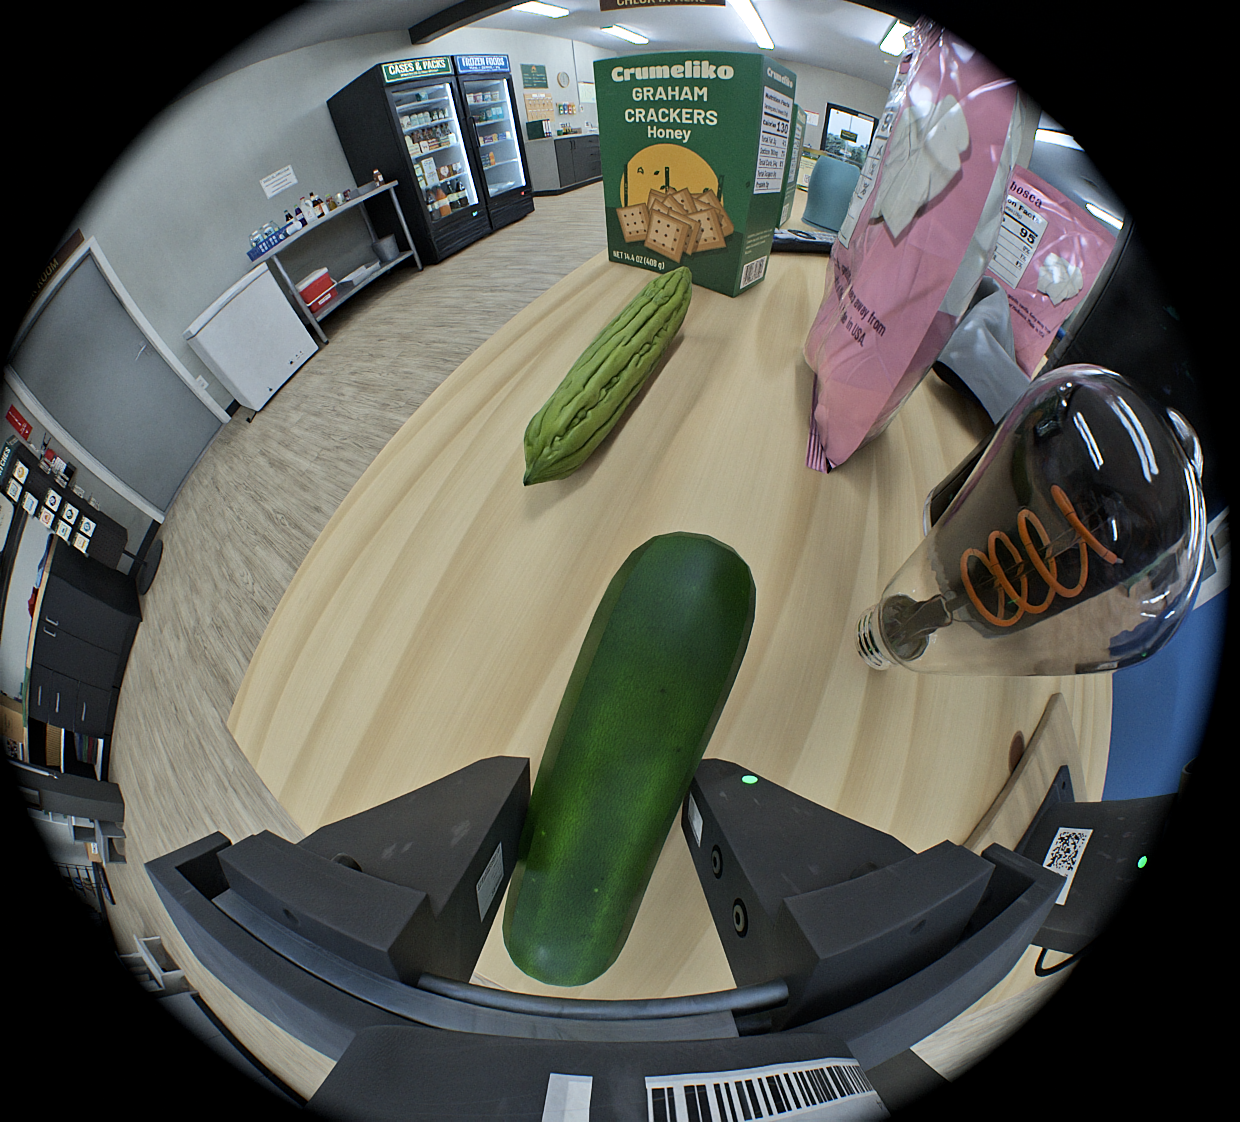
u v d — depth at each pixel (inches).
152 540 53.15
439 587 5.86
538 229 98.22
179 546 49.92
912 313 3.29
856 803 3.86
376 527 6.52
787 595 5.37
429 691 5.11
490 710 4.96
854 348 4.65
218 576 44.53
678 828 4.08
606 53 79.16
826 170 10.79
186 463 60.88
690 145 5.65
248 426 64.46
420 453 7.27
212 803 26.86
